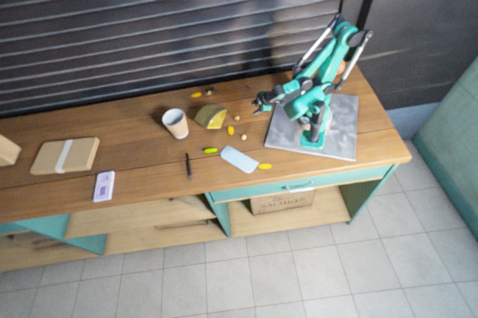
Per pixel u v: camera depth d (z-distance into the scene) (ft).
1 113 5.019
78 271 5.948
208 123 3.665
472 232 5.405
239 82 4.472
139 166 3.714
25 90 4.672
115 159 3.839
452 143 5.556
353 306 4.951
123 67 4.492
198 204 4.690
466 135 5.191
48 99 4.893
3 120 4.649
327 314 4.928
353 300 5.005
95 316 5.384
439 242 5.403
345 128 3.612
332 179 3.702
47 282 5.896
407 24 4.012
